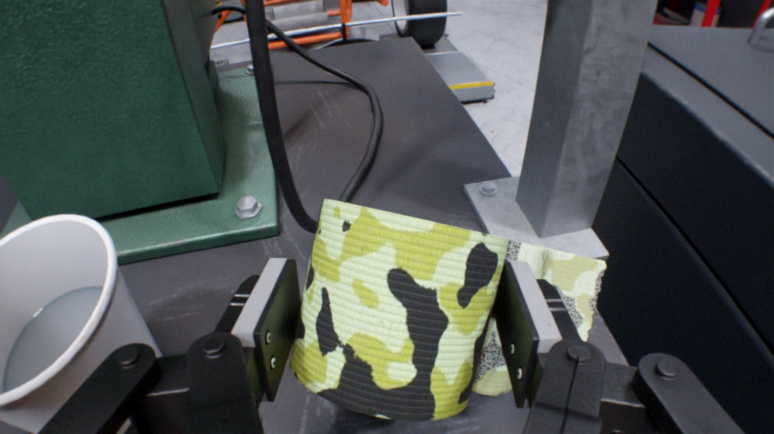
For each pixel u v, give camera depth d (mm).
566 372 81
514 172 1749
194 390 78
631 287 477
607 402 80
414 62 496
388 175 348
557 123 234
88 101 241
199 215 308
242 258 293
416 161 359
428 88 448
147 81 244
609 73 205
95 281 187
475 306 112
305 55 436
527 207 294
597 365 82
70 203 287
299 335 122
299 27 2217
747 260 301
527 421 65
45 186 272
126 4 209
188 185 302
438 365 109
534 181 276
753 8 2165
